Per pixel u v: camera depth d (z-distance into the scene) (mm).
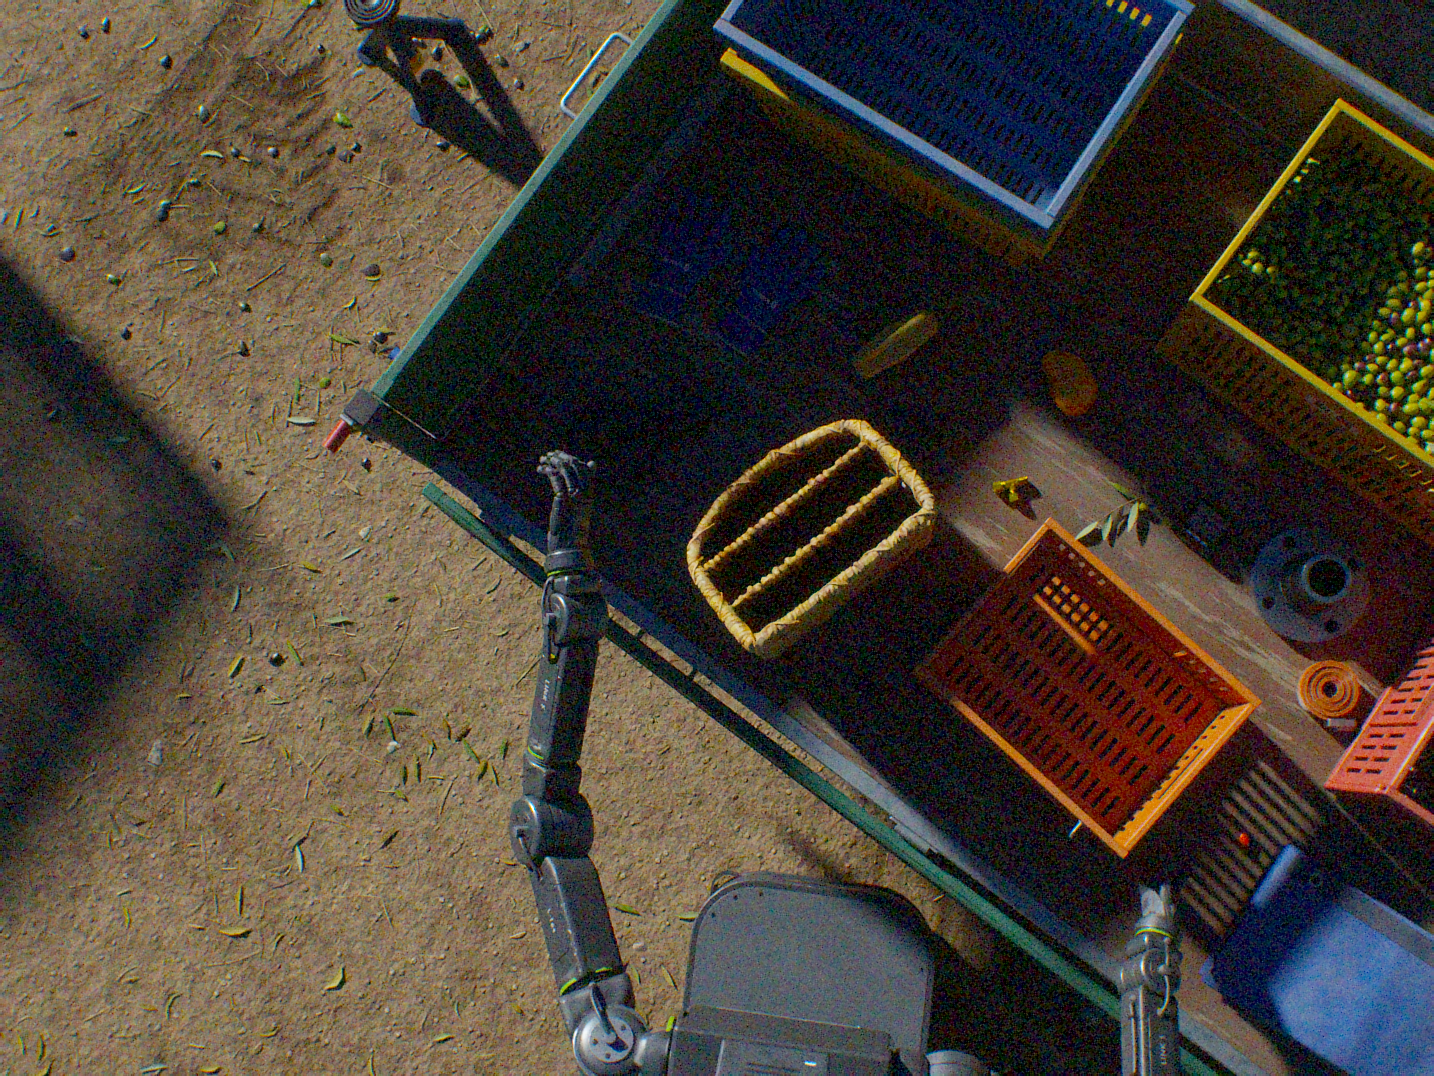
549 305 2519
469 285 2226
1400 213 2212
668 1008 2965
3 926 3109
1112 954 2306
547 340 2512
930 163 2120
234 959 3056
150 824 3107
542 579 2480
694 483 2459
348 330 3203
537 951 3001
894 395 2447
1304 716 2325
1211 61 2340
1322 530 2340
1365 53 3078
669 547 2449
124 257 3273
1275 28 2159
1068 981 2326
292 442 3183
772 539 2411
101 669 3161
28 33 3364
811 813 2987
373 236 3225
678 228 2504
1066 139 2368
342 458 3169
